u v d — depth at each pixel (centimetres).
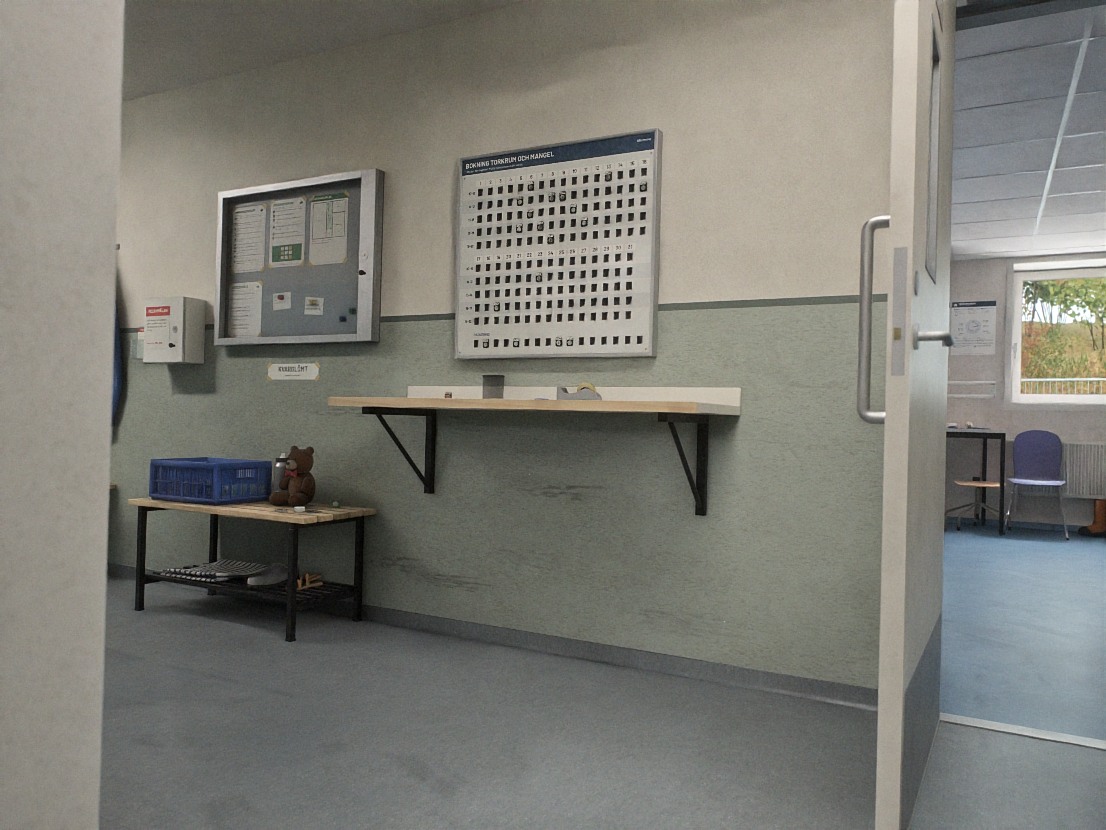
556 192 291.2
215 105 381.4
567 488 291.8
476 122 313.1
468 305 307.8
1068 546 609.2
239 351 370.6
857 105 248.6
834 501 249.3
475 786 185.0
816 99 254.2
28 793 88.9
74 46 91.7
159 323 378.1
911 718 166.9
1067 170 482.0
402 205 329.0
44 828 90.5
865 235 166.1
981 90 372.5
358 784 184.4
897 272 155.1
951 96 225.9
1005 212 577.3
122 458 407.7
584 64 292.1
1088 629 350.4
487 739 212.3
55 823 91.5
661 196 277.5
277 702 235.4
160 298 378.4
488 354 303.2
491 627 305.2
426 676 262.6
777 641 256.5
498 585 304.4
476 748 206.3
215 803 173.7
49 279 89.8
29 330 88.0
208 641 295.9
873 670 243.2
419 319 323.8
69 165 91.5
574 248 287.4
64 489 91.7
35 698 89.3
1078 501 697.3
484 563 307.5
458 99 317.3
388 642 301.0
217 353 377.3
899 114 155.6
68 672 92.5
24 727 88.4
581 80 292.5
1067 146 441.8
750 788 187.8
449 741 210.3
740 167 265.0
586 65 291.7
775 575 257.1
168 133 396.5
